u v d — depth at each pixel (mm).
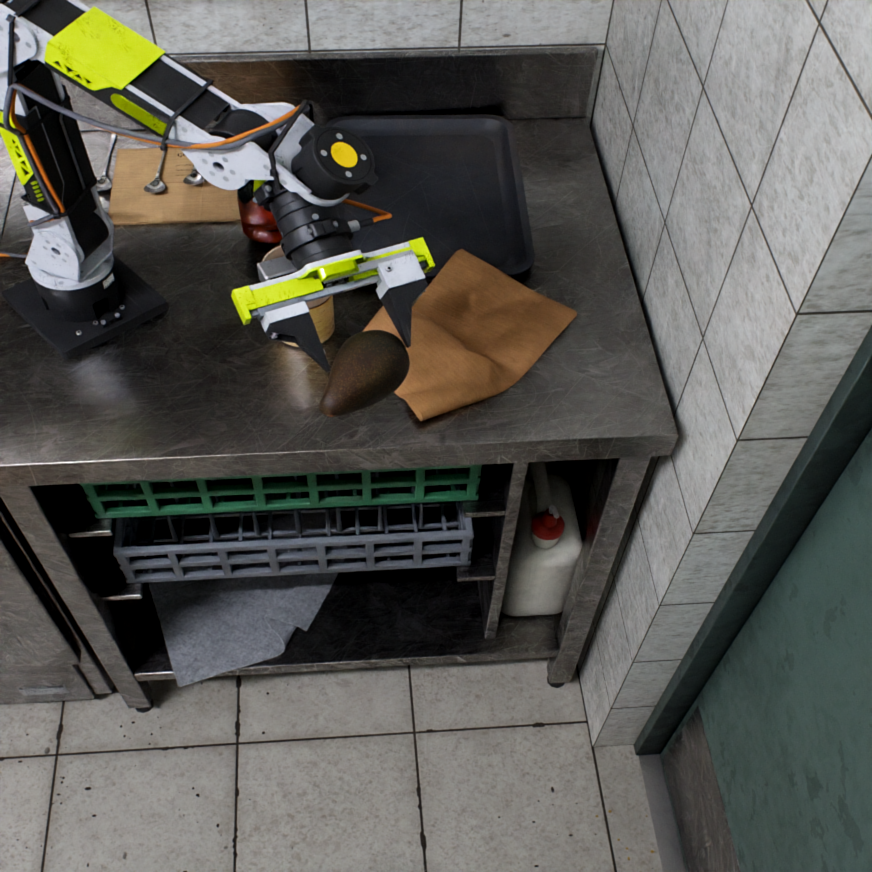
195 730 1908
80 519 1441
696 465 1223
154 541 1643
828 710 1174
